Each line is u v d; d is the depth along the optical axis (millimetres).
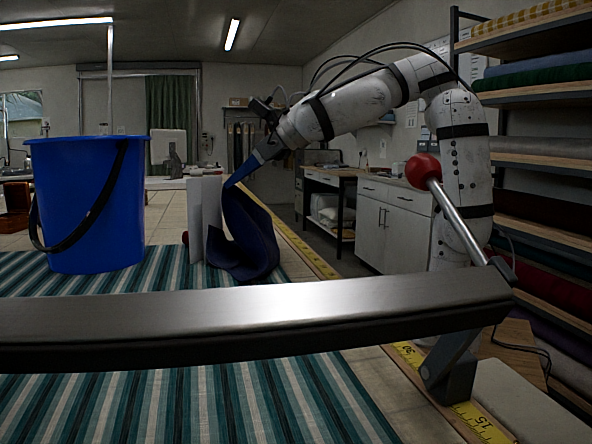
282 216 6281
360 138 4710
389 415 343
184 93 6515
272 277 721
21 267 725
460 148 561
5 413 302
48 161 640
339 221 3867
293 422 333
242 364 428
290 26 4618
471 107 549
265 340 200
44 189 660
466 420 329
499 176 2408
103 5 3502
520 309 1917
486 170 566
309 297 218
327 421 335
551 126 1980
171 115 6533
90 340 179
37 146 640
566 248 1475
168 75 6384
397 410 350
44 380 364
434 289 236
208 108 6879
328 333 208
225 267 754
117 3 3498
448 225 606
